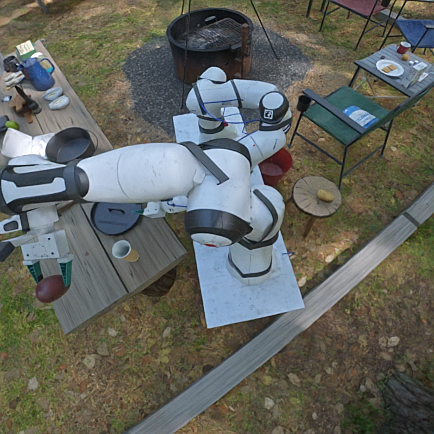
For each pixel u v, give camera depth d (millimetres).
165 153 394
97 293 954
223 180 414
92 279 980
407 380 1299
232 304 973
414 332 1479
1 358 1505
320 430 1279
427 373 1360
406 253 1714
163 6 3514
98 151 1284
